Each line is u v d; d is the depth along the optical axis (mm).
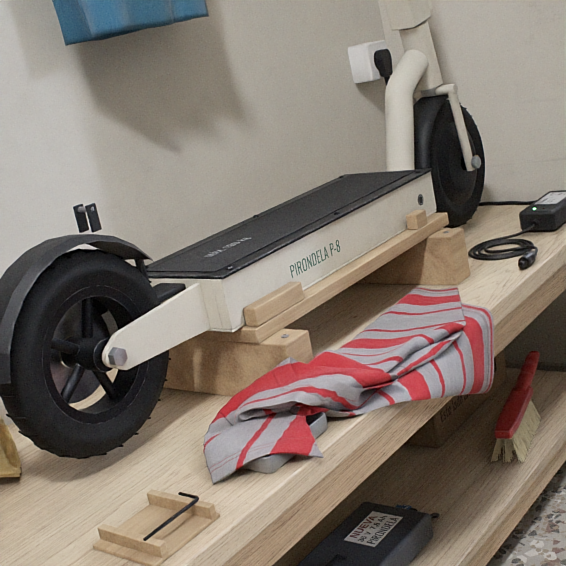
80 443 903
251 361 1026
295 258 1088
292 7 1572
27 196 1151
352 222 1180
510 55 1659
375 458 1029
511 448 1407
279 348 992
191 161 1382
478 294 1235
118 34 1198
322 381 926
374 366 1002
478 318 1144
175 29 1352
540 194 1715
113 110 1261
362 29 1742
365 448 1012
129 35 1281
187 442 969
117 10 1133
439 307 1204
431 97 1481
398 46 1793
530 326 1822
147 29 1308
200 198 1398
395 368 1014
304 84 1600
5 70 1121
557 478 1527
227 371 1055
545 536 1375
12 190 1133
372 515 1260
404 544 1184
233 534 787
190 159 1381
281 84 1550
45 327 874
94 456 981
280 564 1261
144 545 758
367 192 1252
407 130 1392
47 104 1173
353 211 1177
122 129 1274
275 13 1536
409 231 1274
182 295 986
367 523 1243
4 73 1120
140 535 767
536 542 1365
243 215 1477
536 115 1667
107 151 1253
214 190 1423
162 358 990
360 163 1739
